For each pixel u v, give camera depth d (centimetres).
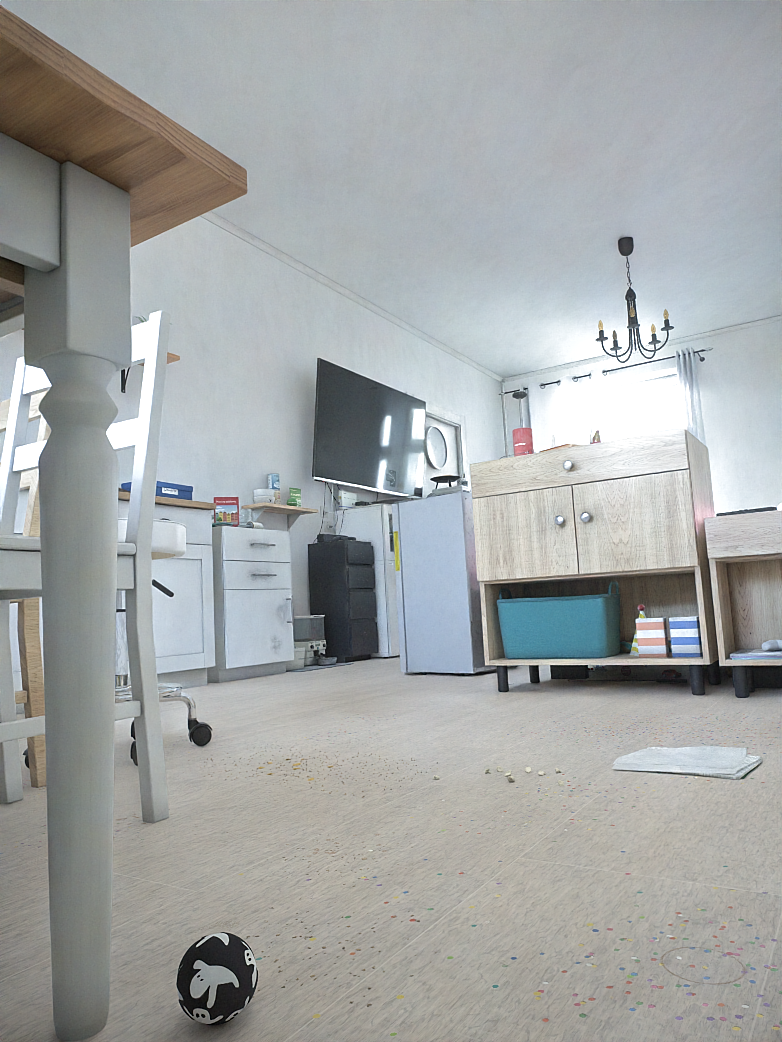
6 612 142.8
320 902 83.8
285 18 309.3
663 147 412.1
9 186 60.1
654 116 385.1
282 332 505.1
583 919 75.8
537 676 299.8
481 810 117.9
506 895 83.0
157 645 337.6
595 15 316.4
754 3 314.4
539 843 100.3
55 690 60.8
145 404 129.5
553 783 132.9
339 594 481.7
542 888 84.5
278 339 500.7
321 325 544.4
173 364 419.3
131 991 65.8
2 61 52.7
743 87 366.5
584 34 326.7
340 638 478.9
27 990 67.0
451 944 71.7
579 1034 55.7
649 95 368.7
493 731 190.6
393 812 119.4
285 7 303.7
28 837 116.1
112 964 71.2
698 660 236.1
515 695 262.5
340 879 90.7
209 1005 57.5
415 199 451.4
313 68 338.5
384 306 608.1
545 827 107.3
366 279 556.9
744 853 92.4
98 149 63.0
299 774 151.5
